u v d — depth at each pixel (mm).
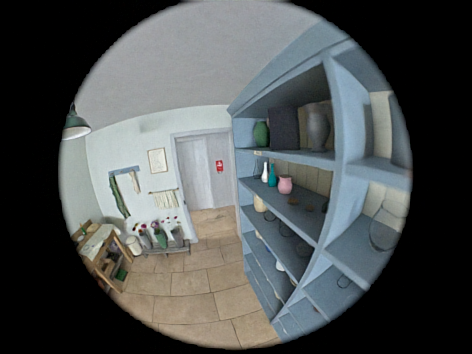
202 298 1051
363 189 296
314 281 340
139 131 1529
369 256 159
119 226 1647
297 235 671
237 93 1398
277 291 547
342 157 208
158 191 1811
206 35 397
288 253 550
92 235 868
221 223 2839
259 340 447
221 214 3242
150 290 994
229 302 1007
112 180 1426
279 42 462
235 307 930
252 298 1045
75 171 896
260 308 883
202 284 1282
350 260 186
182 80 874
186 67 688
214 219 3023
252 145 1058
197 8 195
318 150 419
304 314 324
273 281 634
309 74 253
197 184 3356
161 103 1281
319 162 280
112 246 1349
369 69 116
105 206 1494
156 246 1802
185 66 672
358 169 174
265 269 753
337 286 262
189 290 1154
